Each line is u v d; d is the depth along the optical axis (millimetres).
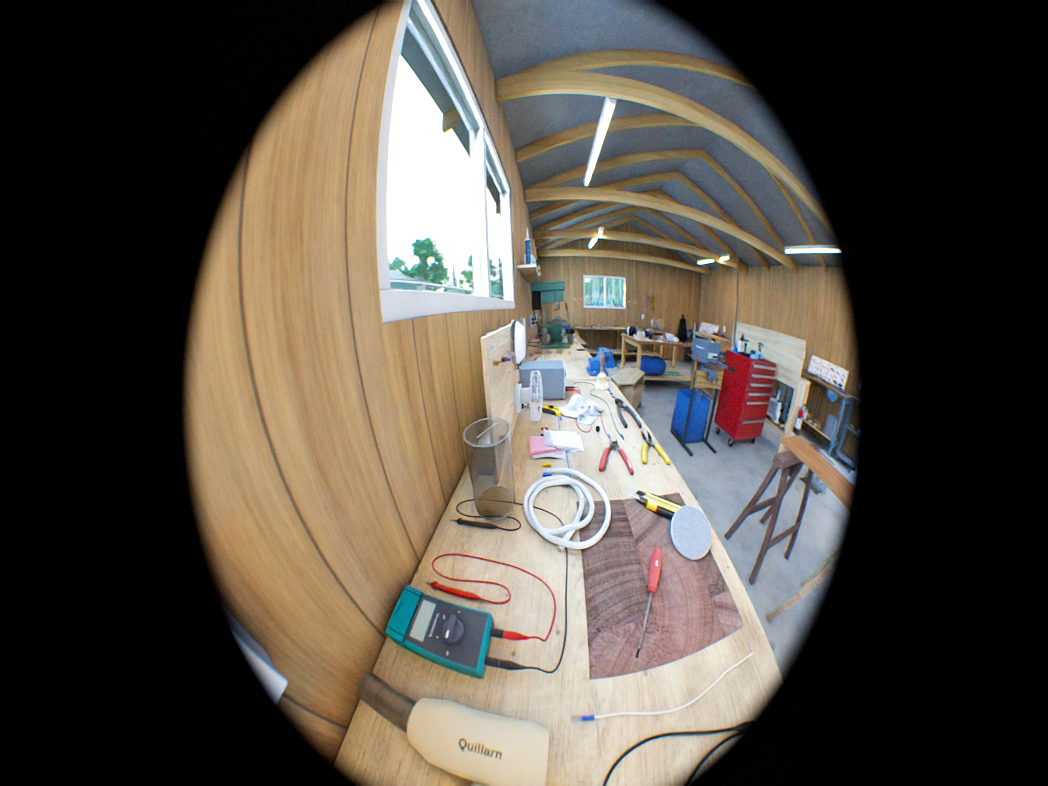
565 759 92
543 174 1960
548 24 371
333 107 81
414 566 313
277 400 107
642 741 84
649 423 2595
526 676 182
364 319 225
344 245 171
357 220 182
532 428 756
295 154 67
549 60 609
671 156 1621
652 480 467
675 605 214
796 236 983
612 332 5887
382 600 218
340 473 185
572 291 5719
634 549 323
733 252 2812
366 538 214
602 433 689
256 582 55
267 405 96
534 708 147
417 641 188
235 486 56
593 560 323
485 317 785
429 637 196
